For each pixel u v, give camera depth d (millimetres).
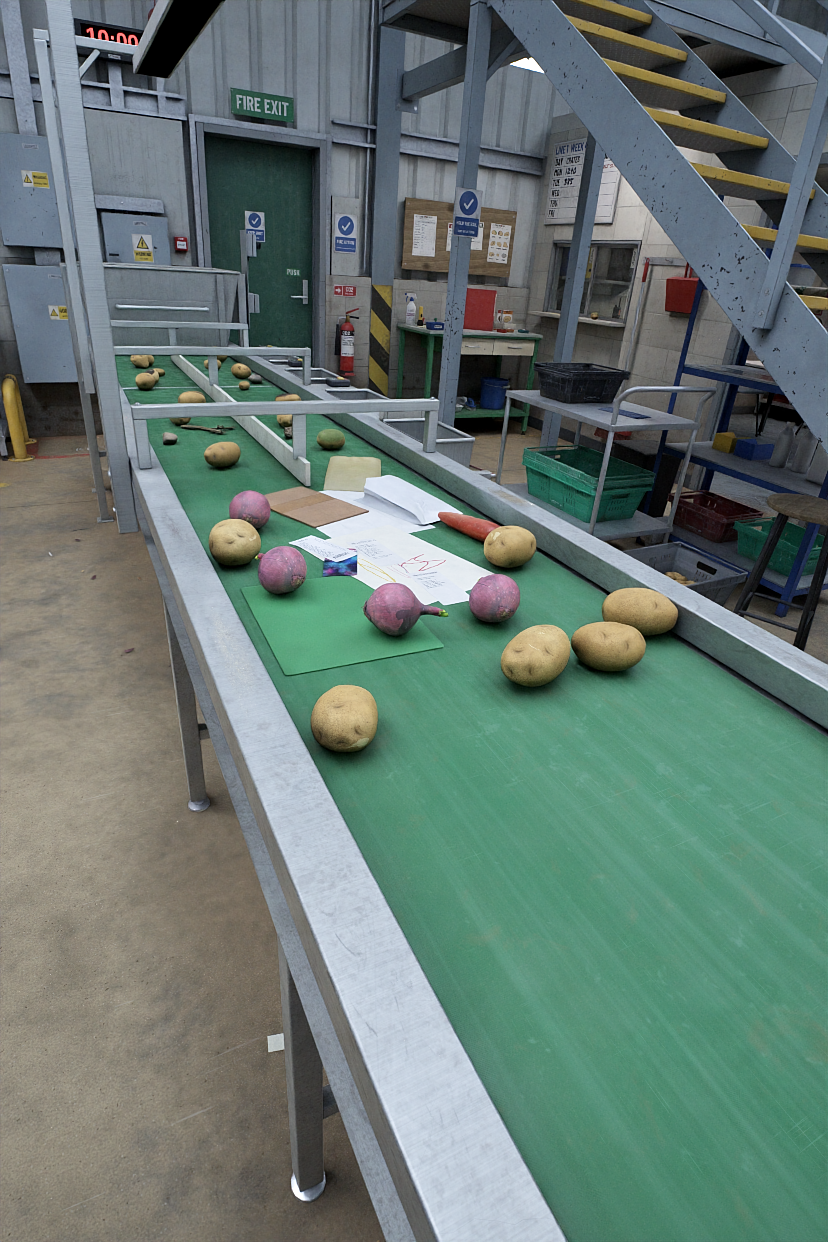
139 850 1569
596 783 661
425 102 4965
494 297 5381
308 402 1412
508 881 546
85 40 2251
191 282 3058
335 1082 520
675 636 964
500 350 5498
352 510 1326
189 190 4599
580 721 752
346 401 1450
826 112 1656
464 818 606
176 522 1078
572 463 3710
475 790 640
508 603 906
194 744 1598
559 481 3318
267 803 537
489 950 488
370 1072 362
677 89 2548
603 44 2690
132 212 4444
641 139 2225
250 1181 1010
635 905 532
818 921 528
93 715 2009
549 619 971
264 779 562
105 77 4108
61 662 2250
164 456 1599
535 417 6255
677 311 4563
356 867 486
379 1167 471
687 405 4671
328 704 660
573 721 751
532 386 5799
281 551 943
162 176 4423
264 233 4992
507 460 5130
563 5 2803
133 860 1542
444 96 5026
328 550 1140
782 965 491
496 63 2973
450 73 3997
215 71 4340
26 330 4332
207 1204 979
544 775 666
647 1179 365
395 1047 374
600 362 5370
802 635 2376
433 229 5373
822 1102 405
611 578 1053
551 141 5434
